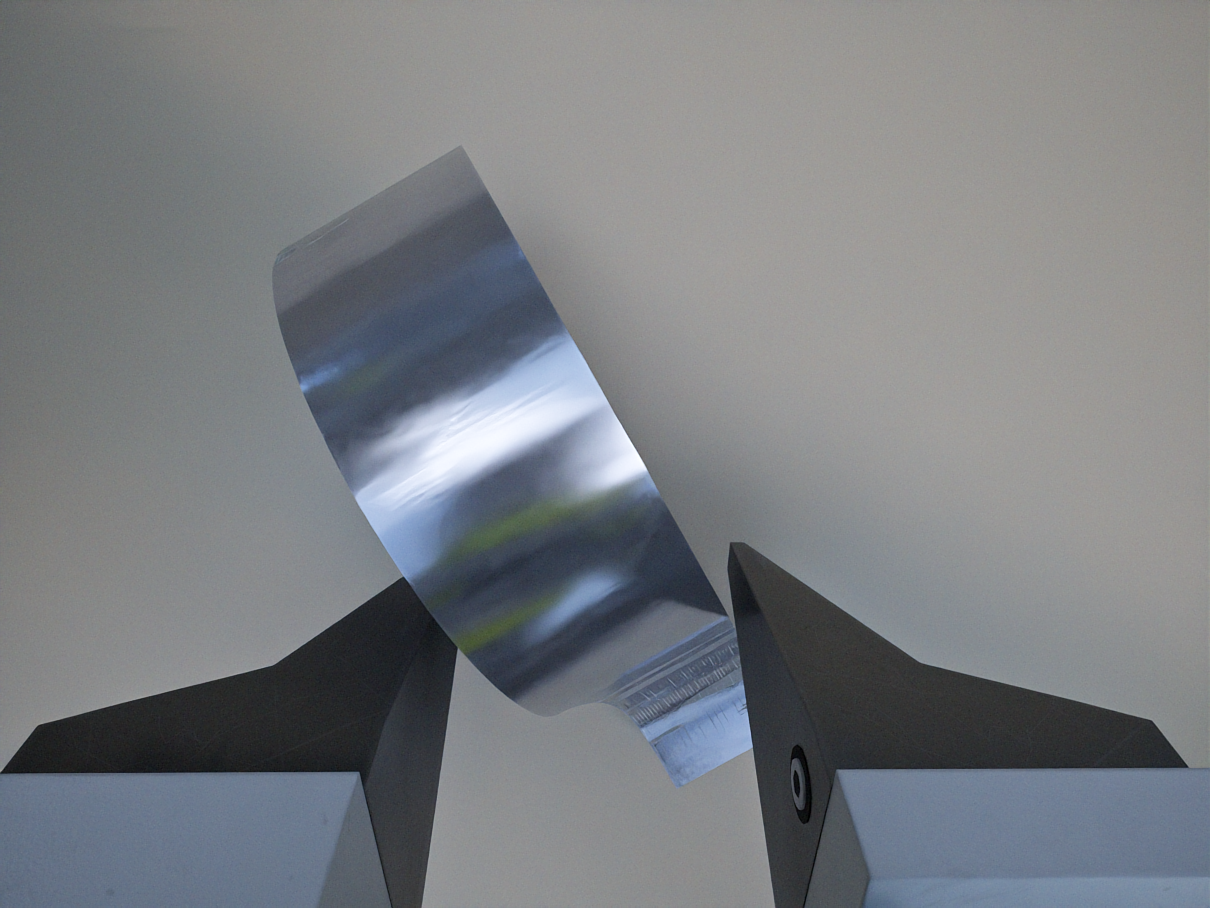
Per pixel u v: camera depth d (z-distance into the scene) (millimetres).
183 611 191
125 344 184
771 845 104
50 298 183
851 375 188
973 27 180
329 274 105
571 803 197
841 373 188
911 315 187
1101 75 182
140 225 182
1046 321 187
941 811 72
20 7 177
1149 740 83
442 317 97
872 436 189
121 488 188
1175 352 188
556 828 198
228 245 183
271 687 91
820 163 183
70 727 84
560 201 183
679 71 180
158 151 180
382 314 99
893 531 192
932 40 180
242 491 188
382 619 108
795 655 98
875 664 96
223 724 84
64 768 79
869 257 185
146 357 185
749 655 119
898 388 188
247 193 181
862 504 191
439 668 113
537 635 104
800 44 180
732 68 180
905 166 183
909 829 71
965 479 191
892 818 72
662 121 181
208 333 184
